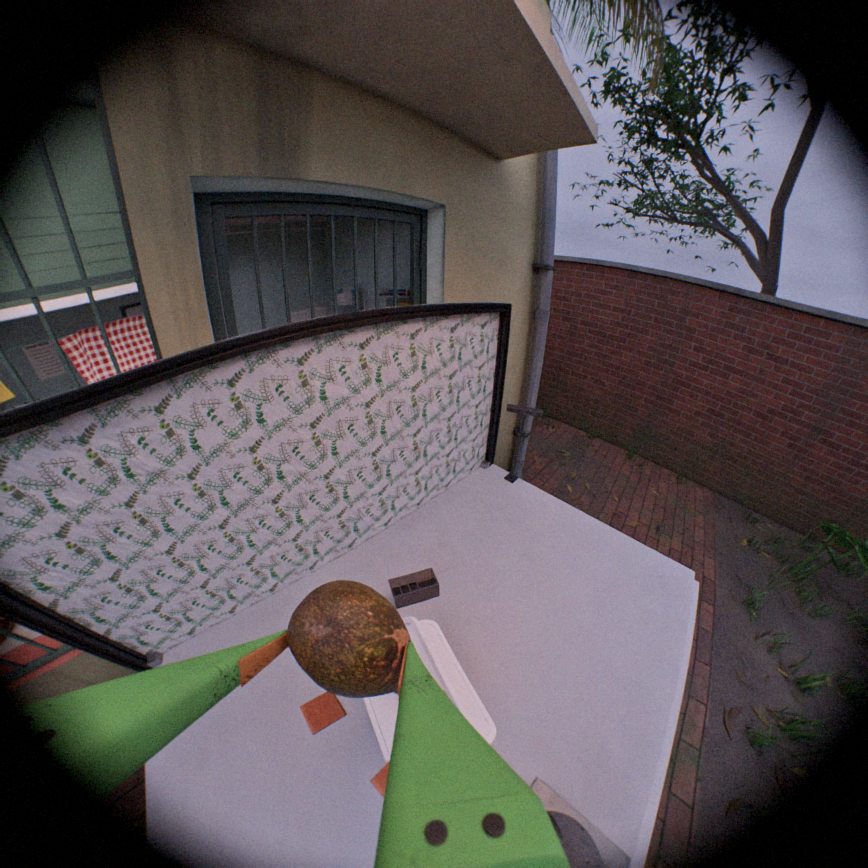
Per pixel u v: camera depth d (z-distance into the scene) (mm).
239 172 385
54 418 213
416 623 479
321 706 476
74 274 277
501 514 1219
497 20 235
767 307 1286
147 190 271
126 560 376
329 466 809
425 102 518
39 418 194
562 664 606
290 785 294
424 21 243
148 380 335
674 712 393
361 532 1028
